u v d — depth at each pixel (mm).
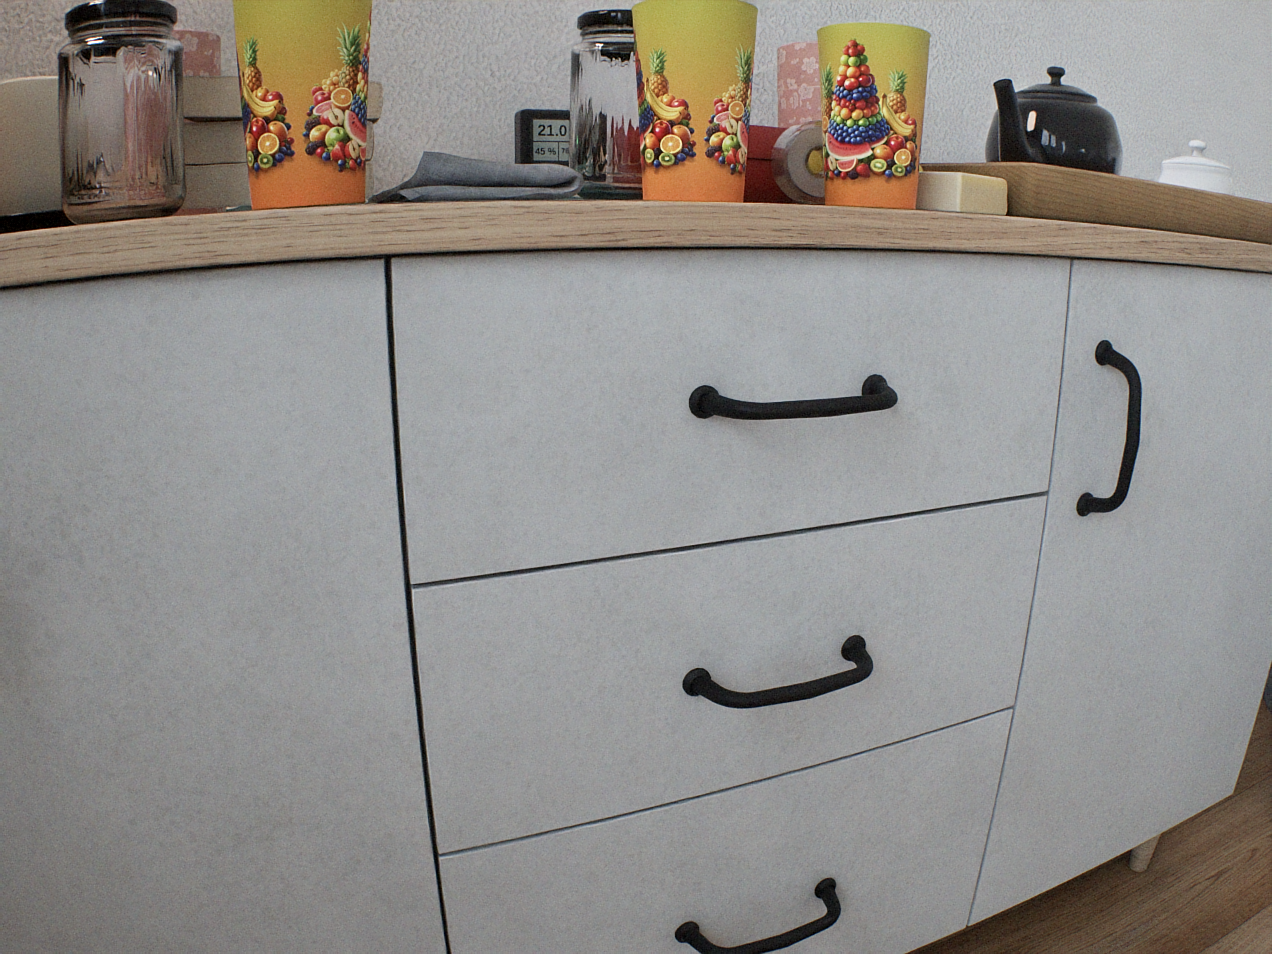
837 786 710
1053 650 771
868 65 578
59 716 467
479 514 535
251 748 518
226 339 455
